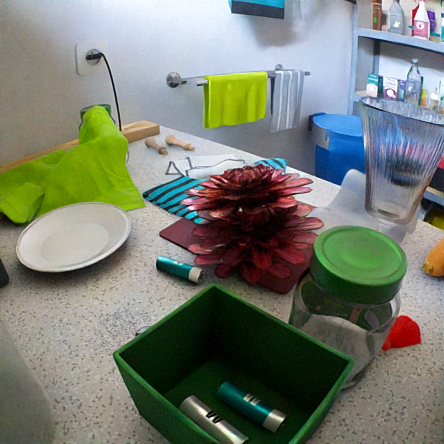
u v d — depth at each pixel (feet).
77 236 1.226
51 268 0.993
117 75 2.407
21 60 1.803
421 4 3.493
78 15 1.932
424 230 1.271
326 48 4.193
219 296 0.674
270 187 0.970
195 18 2.636
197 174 1.684
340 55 4.516
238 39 3.084
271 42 3.418
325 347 0.525
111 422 0.618
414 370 0.700
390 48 5.033
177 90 2.875
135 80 2.541
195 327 0.674
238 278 1.053
